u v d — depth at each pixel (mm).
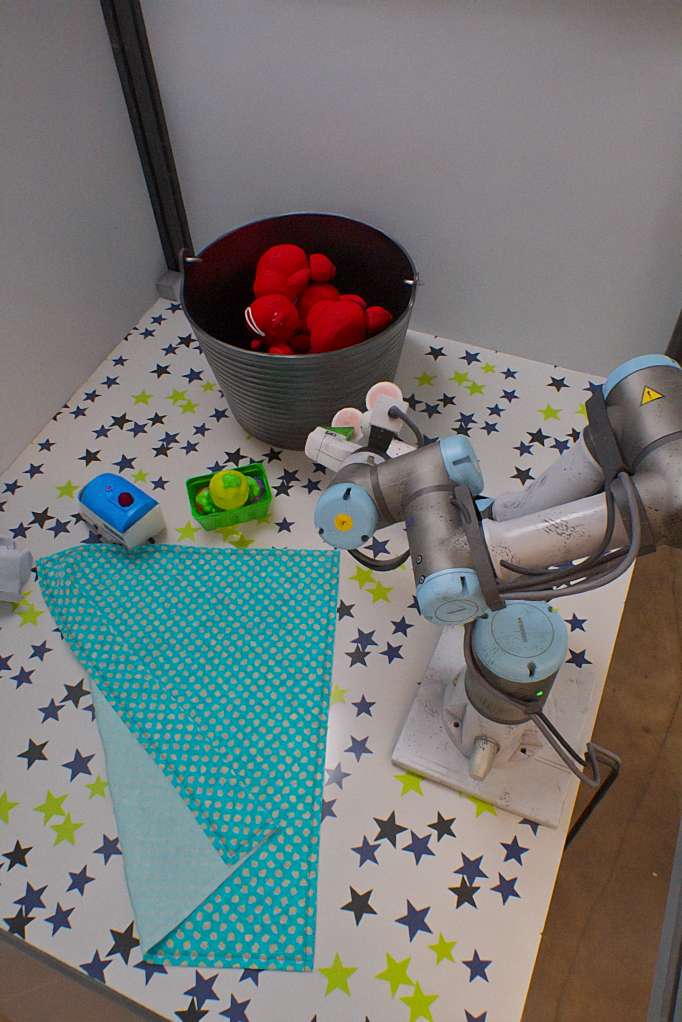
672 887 225
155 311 1424
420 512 711
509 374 1290
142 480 1179
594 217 1080
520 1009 754
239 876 834
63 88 1079
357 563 1074
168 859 844
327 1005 762
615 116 971
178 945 796
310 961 783
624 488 643
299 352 1203
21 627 1032
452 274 1245
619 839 1550
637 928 1454
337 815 871
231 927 804
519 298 1228
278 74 1110
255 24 1069
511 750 851
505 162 1072
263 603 1038
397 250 1146
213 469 1187
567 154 1030
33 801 892
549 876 825
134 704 952
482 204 1133
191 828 863
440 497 712
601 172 1030
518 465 1170
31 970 187
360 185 1191
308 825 863
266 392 1073
